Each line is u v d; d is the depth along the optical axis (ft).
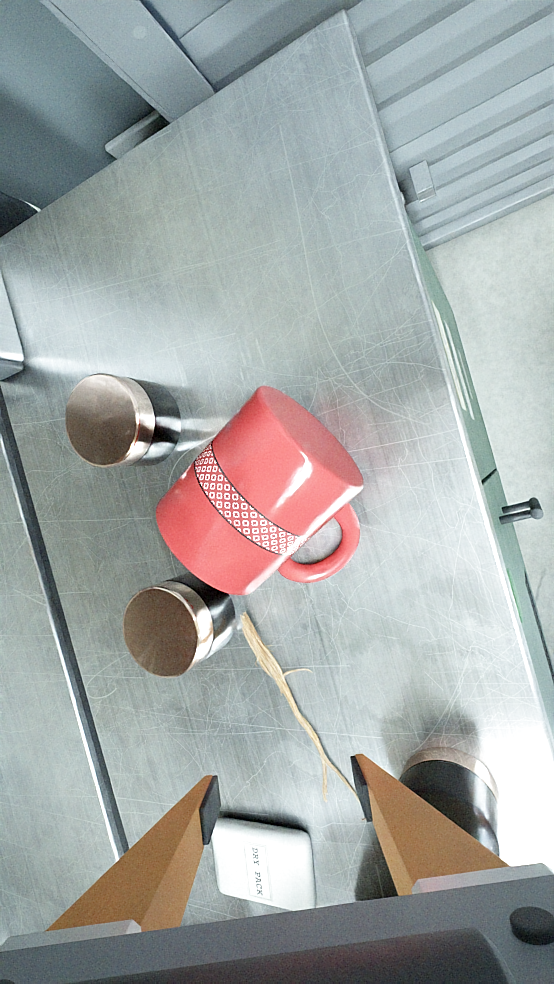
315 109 1.082
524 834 1.074
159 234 1.248
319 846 1.255
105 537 1.401
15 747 1.616
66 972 0.269
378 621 1.143
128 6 1.426
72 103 2.025
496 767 1.081
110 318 1.324
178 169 1.212
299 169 1.107
